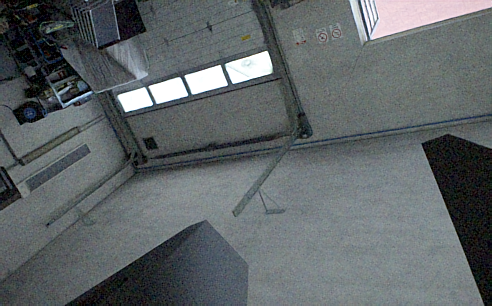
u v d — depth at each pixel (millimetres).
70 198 7490
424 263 3569
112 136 8446
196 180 7207
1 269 6353
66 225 7360
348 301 3491
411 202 4413
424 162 5041
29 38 6838
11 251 6514
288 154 6766
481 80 5208
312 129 6546
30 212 6854
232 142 7362
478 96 5311
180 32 6658
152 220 6370
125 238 6145
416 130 5862
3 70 6771
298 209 5096
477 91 5289
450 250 3595
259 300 3891
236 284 81
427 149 63
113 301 56
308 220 4797
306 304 3632
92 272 5572
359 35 5585
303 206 5118
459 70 5262
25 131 6956
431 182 4609
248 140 7023
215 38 6441
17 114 6872
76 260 6080
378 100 5883
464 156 58
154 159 8433
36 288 5734
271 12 5927
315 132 6550
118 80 7166
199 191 6718
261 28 6041
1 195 5833
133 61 6870
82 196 7236
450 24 5057
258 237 4856
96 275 5459
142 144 8370
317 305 3576
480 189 53
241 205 4827
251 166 6876
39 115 6817
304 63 6080
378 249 3932
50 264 6275
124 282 66
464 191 54
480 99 5318
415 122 5814
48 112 7121
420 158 5158
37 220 6936
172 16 6581
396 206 4444
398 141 5782
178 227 5838
